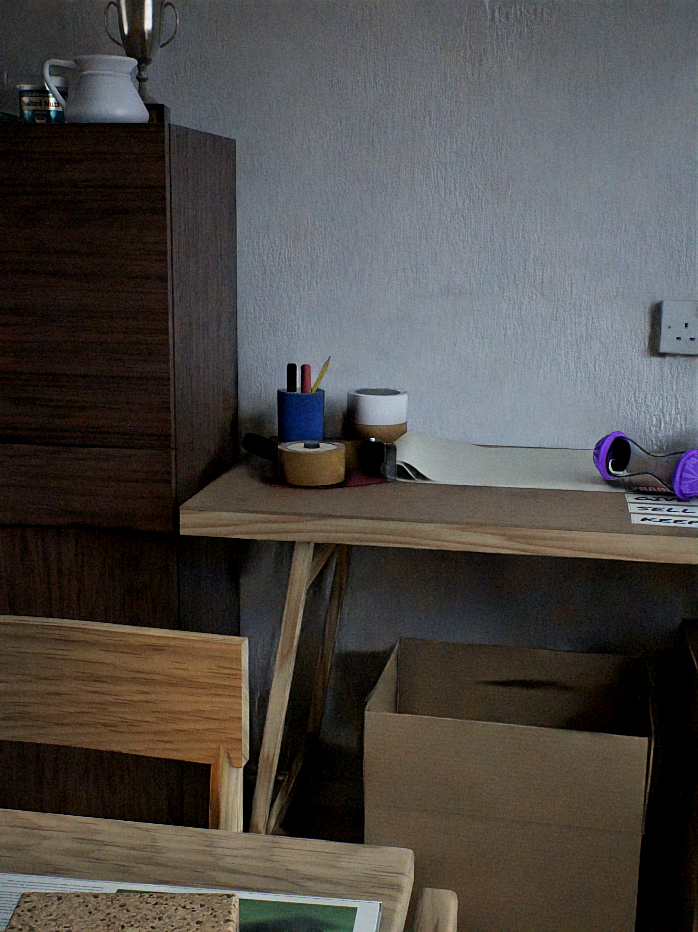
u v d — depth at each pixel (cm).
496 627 214.1
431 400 207.3
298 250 205.7
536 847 169.7
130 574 180.5
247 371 211.8
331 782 224.8
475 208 199.2
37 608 184.4
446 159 198.3
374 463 176.1
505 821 169.8
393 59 196.3
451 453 190.4
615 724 194.8
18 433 178.7
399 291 204.2
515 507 160.0
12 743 190.2
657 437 202.2
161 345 172.1
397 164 199.8
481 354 204.2
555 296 200.0
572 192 196.0
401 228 201.9
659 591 207.7
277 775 226.6
